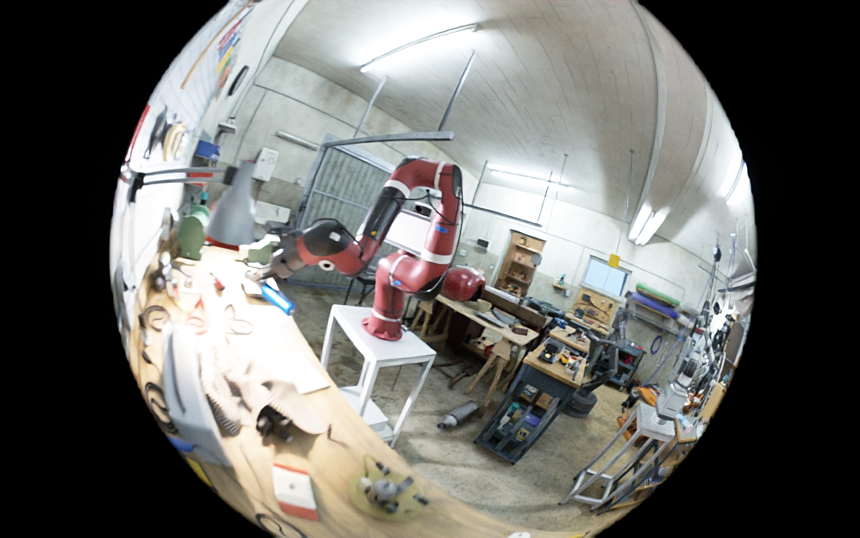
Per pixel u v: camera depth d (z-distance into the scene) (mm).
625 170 2079
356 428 436
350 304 3406
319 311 2771
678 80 275
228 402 260
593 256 4019
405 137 1756
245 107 1796
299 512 115
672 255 2778
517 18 881
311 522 106
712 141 414
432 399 1931
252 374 407
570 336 2249
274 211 2646
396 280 938
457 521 211
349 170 3300
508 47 1251
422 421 1587
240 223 352
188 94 215
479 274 2555
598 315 3658
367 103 3053
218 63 300
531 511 651
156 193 292
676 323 2478
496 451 1253
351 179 3365
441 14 1060
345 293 3746
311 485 214
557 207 4522
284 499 126
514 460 1157
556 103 1715
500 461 1252
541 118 2097
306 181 2870
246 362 405
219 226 316
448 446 1360
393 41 1528
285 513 93
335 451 338
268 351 545
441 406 1860
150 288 292
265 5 215
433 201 4768
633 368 2661
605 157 2119
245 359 412
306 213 3033
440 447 1331
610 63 831
